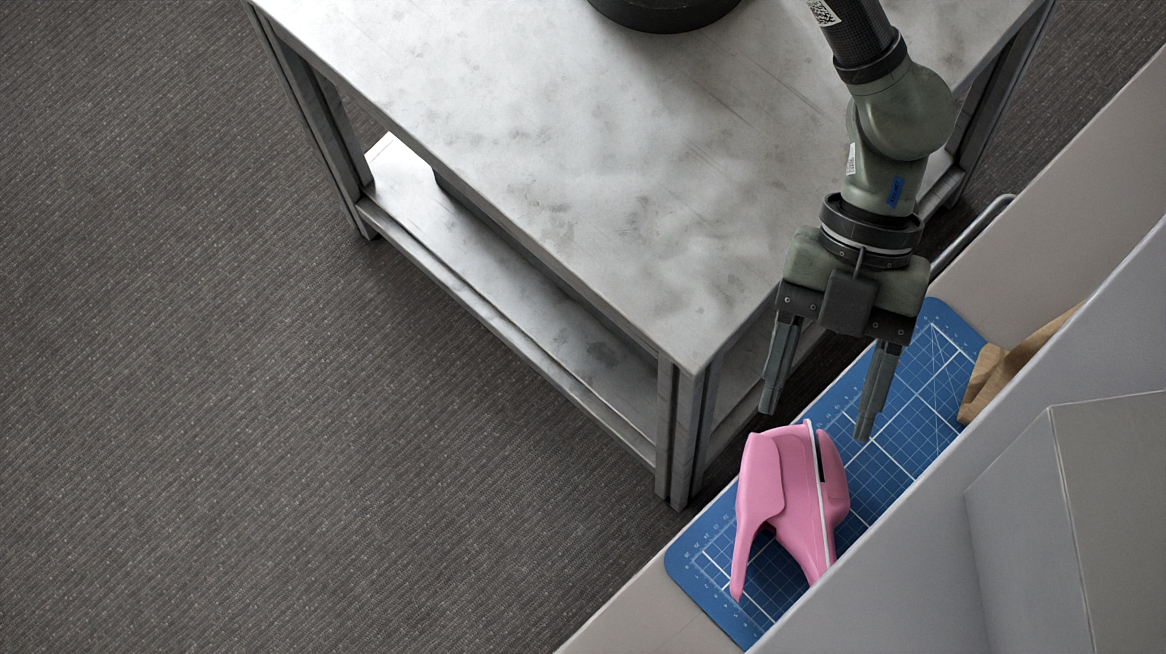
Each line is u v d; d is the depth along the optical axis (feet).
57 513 5.930
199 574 5.841
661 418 4.673
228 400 6.057
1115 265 3.769
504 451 5.961
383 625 5.763
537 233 4.088
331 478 5.946
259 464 5.972
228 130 6.427
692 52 4.242
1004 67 4.992
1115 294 1.699
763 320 5.577
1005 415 1.659
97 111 6.480
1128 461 1.260
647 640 3.520
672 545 3.577
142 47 6.570
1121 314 1.691
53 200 6.355
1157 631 1.214
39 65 6.564
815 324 5.604
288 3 4.333
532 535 5.855
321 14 4.318
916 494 1.636
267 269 6.225
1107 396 1.662
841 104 4.180
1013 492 1.420
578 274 4.049
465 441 5.977
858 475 3.615
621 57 4.243
